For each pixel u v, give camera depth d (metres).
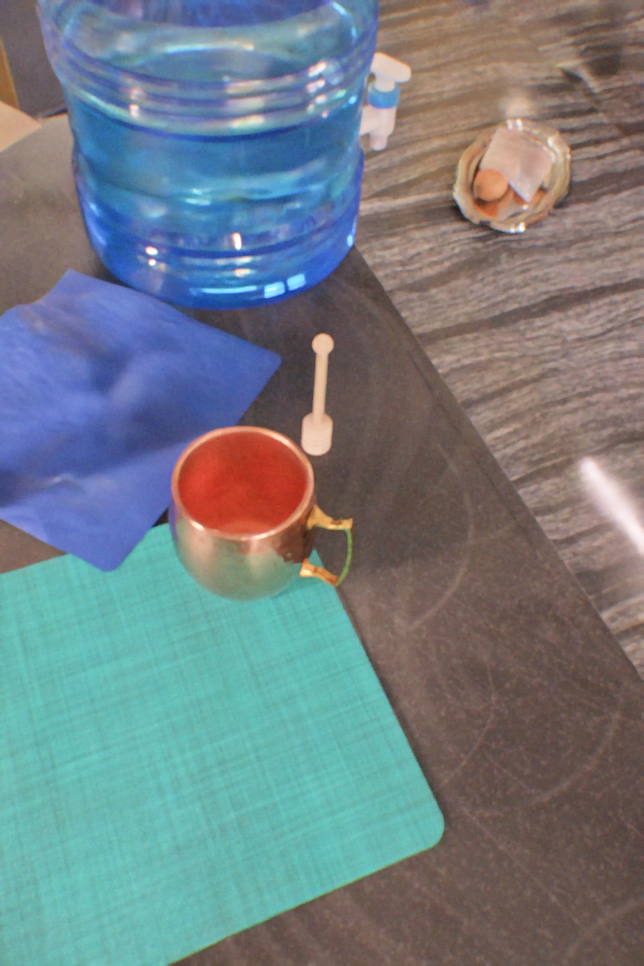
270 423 0.681
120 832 0.501
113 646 0.565
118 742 0.530
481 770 0.531
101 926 0.474
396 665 0.568
